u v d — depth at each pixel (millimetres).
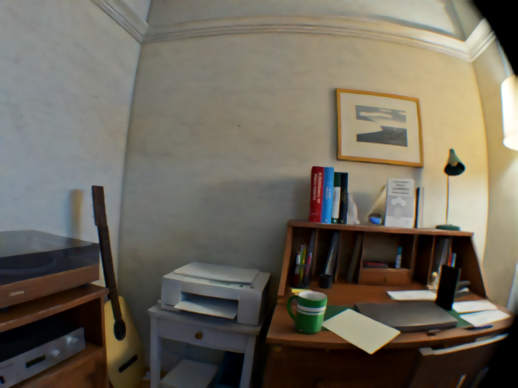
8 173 958
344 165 1407
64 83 1195
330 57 1432
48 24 1003
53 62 1098
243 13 1583
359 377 885
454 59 1177
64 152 1266
